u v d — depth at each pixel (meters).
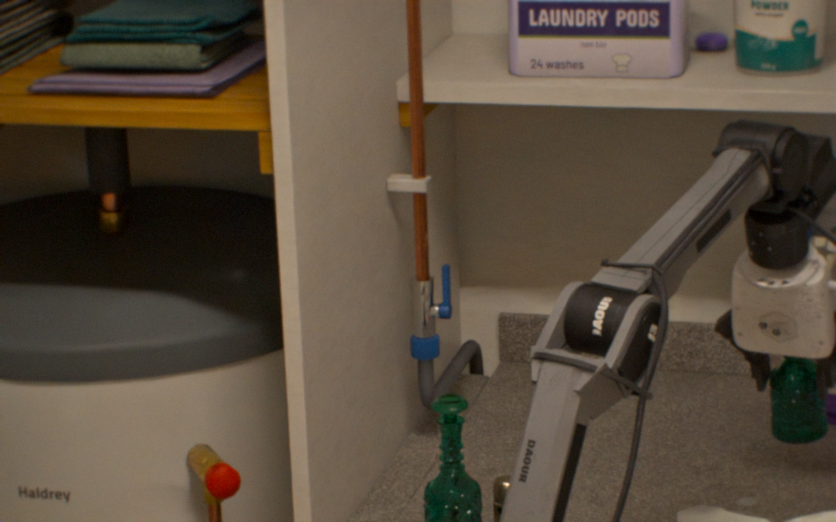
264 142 2.015
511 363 2.667
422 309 2.349
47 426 2.219
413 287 2.346
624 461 2.365
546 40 2.304
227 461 2.269
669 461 2.361
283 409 2.297
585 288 1.889
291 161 1.994
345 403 2.210
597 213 2.592
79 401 2.206
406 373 2.440
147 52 2.116
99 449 2.224
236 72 2.126
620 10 2.278
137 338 2.193
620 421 2.476
